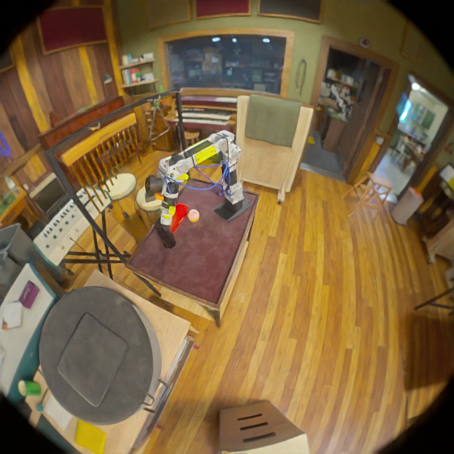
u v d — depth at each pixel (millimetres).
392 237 1821
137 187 1348
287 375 995
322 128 3668
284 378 981
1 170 1058
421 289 1265
